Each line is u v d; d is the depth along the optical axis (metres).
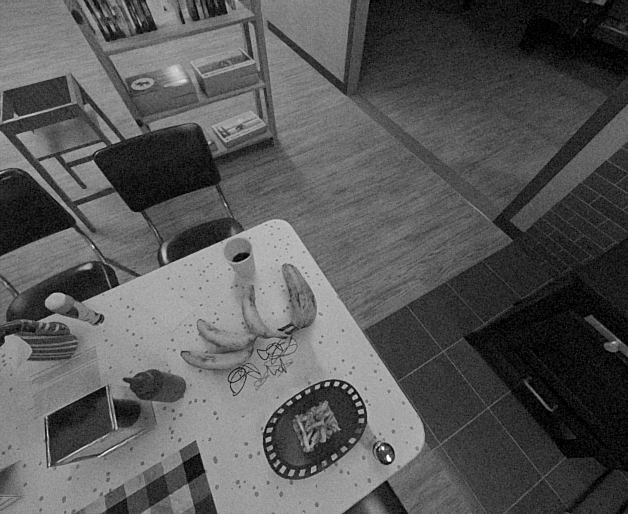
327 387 0.650
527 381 1.095
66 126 1.593
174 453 0.596
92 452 0.545
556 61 2.881
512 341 1.096
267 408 0.637
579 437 1.025
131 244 1.793
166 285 0.804
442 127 2.353
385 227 1.824
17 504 0.558
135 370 0.685
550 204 1.476
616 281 0.767
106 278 1.124
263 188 2.027
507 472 1.155
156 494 0.561
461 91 2.628
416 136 2.299
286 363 0.687
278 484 0.567
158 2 3.557
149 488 0.566
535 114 2.422
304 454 0.590
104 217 1.914
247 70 1.741
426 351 1.410
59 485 0.572
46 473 0.583
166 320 0.748
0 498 0.531
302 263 0.833
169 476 0.576
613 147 1.166
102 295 0.791
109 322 0.750
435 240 1.764
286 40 3.146
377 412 0.629
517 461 1.173
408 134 2.308
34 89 1.478
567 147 1.300
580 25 2.337
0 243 1.007
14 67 3.034
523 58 2.926
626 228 1.221
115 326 0.744
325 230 1.821
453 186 1.996
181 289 0.796
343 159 2.171
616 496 1.110
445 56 2.979
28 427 0.627
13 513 0.551
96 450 0.548
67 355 0.661
